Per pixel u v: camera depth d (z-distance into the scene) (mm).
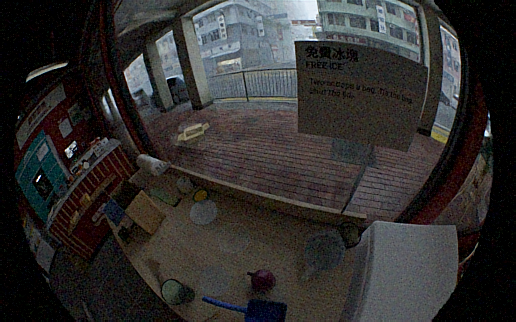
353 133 263
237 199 648
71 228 601
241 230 526
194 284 362
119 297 602
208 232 531
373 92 193
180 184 716
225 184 621
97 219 1076
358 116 237
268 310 280
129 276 860
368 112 221
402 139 205
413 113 162
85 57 861
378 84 179
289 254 425
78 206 826
